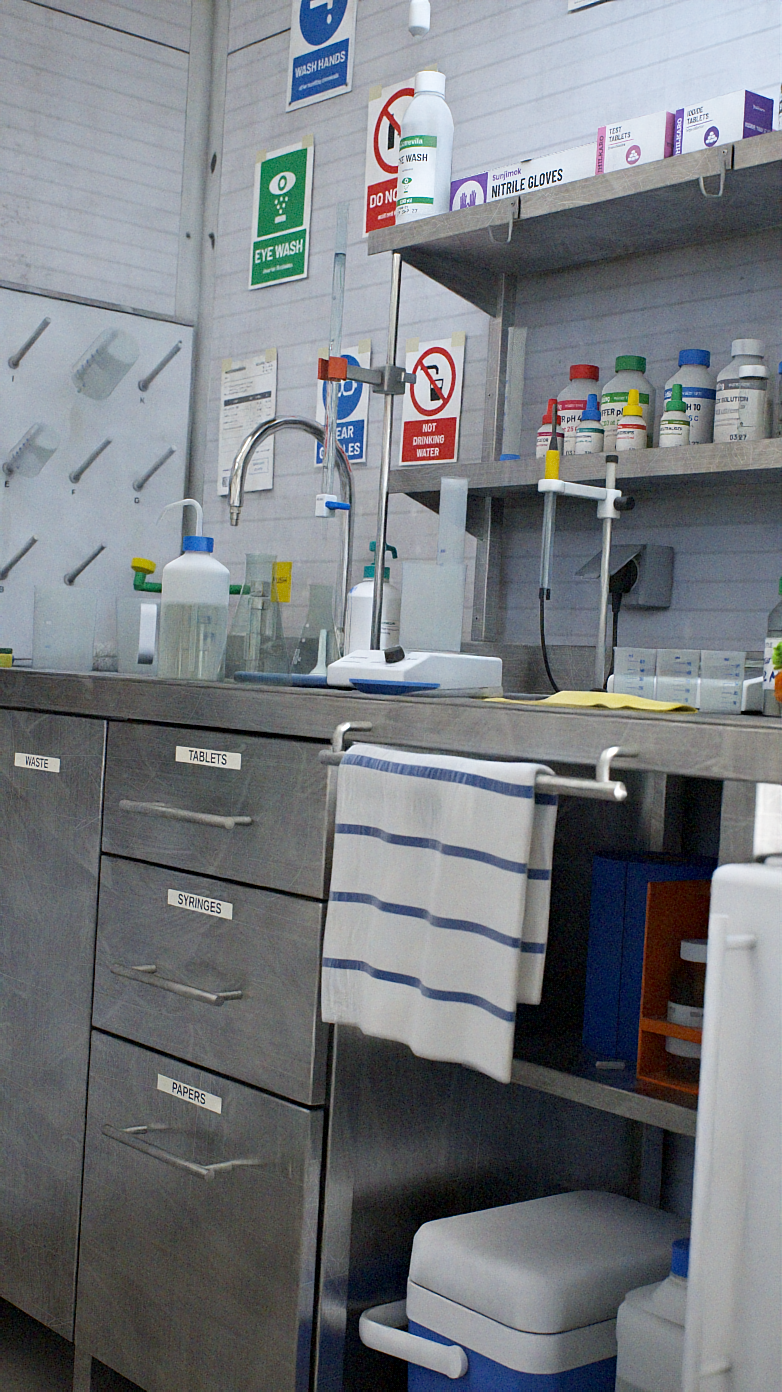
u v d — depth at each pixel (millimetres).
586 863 1938
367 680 1697
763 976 1228
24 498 2680
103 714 1990
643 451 1855
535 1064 1727
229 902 1801
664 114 1845
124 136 2783
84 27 2728
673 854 1878
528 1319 1568
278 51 2740
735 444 1761
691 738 1332
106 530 2775
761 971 1230
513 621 2292
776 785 1335
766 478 1920
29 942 2116
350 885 1558
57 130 2707
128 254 2798
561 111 2258
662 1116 1599
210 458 2844
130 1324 1915
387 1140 1769
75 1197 2013
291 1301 1698
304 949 1702
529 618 2269
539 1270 1585
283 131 2722
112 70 2764
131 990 1938
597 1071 1709
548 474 1788
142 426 2808
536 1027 1899
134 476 2803
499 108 2348
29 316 2671
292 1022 1713
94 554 2672
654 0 2142
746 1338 1228
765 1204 1220
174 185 2847
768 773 1276
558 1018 1921
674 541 2087
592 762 1409
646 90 2147
